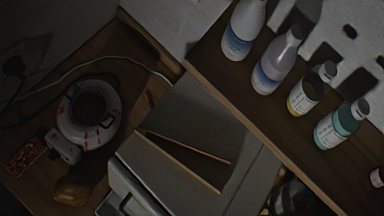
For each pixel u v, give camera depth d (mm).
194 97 902
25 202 860
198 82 928
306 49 787
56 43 981
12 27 784
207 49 716
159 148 788
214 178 821
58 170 921
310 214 1073
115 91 993
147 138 786
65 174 923
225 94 681
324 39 739
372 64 702
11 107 949
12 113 943
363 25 662
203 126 873
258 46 774
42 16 856
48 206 875
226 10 788
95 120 962
